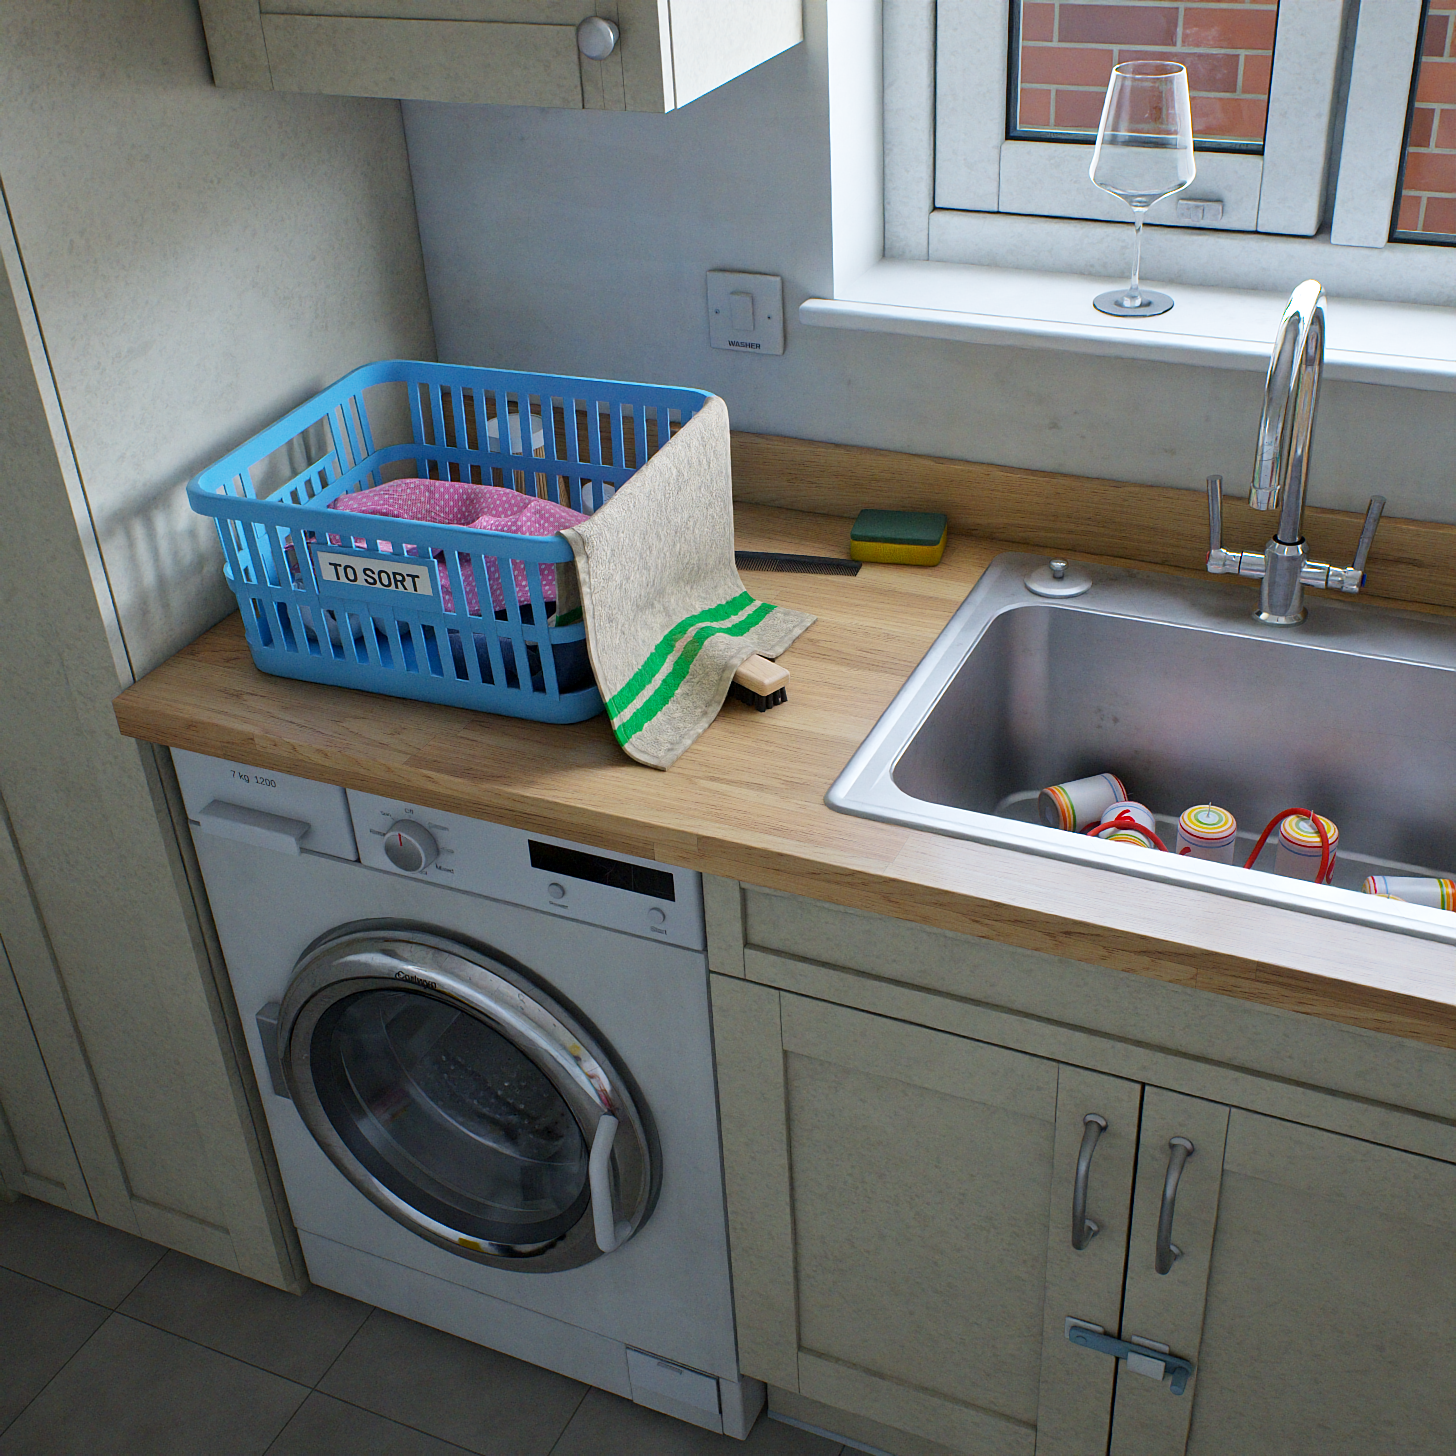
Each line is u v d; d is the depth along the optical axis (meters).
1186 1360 1.630
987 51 1.841
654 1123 1.806
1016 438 1.876
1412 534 1.729
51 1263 2.315
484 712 1.679
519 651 1.612
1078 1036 1.486
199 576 1.821
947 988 1.531
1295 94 1.738
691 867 1.518
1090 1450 1.752
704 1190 1.815
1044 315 1.807
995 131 1.880
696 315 1.962
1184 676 1.771
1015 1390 1.766
